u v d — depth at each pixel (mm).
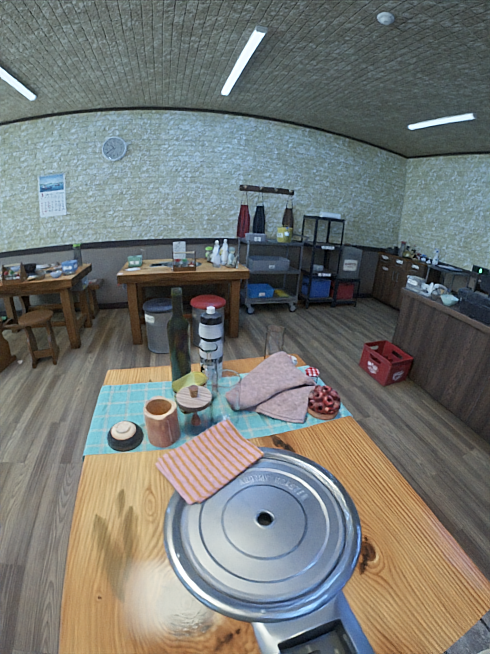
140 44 1265
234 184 3171
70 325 2228
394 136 2833
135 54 1386
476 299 1504
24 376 1822
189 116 2669
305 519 423
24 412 1459
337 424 677
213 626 246
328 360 2412
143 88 1998
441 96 1518
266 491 482
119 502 429
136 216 3003
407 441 1459
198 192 3095
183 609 266
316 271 3630
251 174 3167
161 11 943
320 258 3913
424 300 1903
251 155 3067
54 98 1822
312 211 3590
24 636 388
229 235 3425
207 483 486
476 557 701
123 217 2961
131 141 2617
